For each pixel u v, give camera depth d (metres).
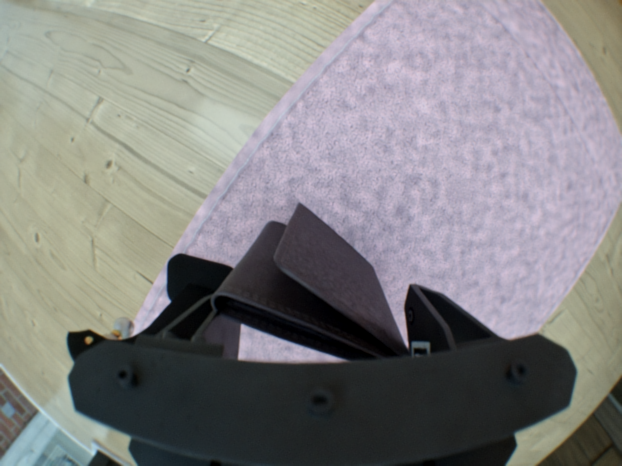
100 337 0.118
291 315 0.094
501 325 0.215
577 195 0.176
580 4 0.112
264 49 0.167
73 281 0.228
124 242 0.211
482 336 0.085
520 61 0.150
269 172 0.188
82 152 0.190
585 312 0.215
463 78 0.161
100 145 0.188
